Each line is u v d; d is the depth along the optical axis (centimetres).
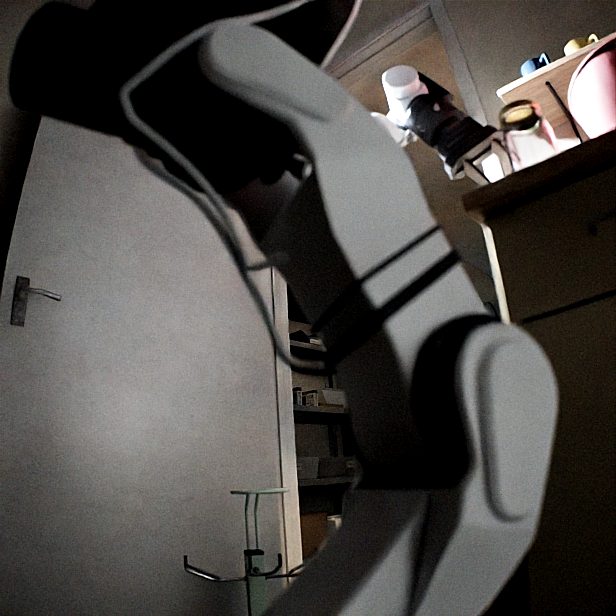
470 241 456.4
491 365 34.2
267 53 38.1
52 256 136.4
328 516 246.0
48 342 128.5
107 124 40.1
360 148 39.3
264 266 44.2
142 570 123.9
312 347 235.3
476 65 136.5
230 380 164.1
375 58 179.5
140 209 161.3
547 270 58.6
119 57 36.5
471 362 34.7
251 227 49.7
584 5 110.4
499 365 34.5
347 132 39.4
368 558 32.1
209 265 172.9
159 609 122.2
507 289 62.4
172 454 142.6
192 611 128.1
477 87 135.1
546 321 57.5
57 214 140.9
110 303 144.8
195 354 158.7
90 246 145.6
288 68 38.3
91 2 186.1
